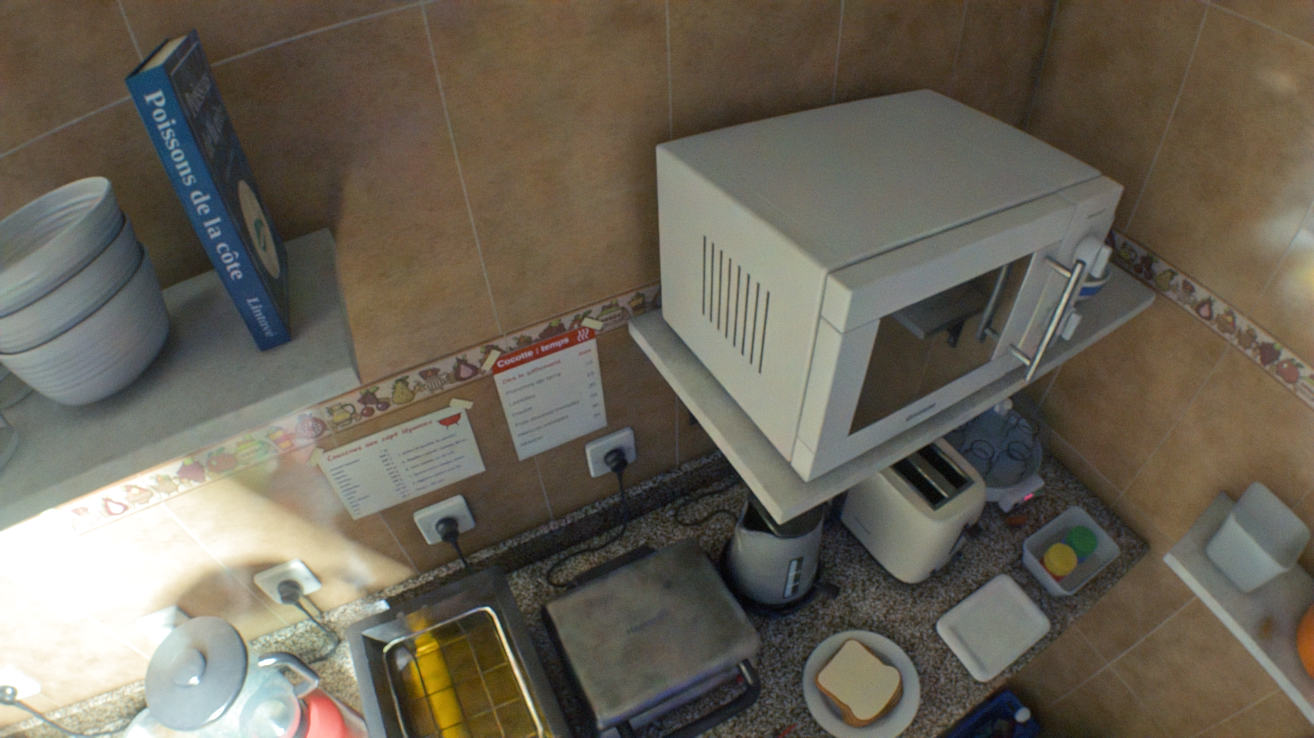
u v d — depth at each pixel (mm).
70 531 640
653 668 835
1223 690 856
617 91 633
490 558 1034
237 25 433
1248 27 548
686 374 767
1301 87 514
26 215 386
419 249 651
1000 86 879
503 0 522
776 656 945
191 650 612
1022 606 938
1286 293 633
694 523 1133
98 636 766
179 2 398
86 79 394
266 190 535
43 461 380
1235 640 823
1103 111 818
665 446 1085
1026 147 624
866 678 861
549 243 721
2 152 387
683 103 676
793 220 523
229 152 424
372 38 494
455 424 833
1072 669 1257
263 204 507
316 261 538
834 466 626
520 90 588
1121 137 807
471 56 545
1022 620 920
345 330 459
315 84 497
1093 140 857
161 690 586
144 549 717
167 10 397
